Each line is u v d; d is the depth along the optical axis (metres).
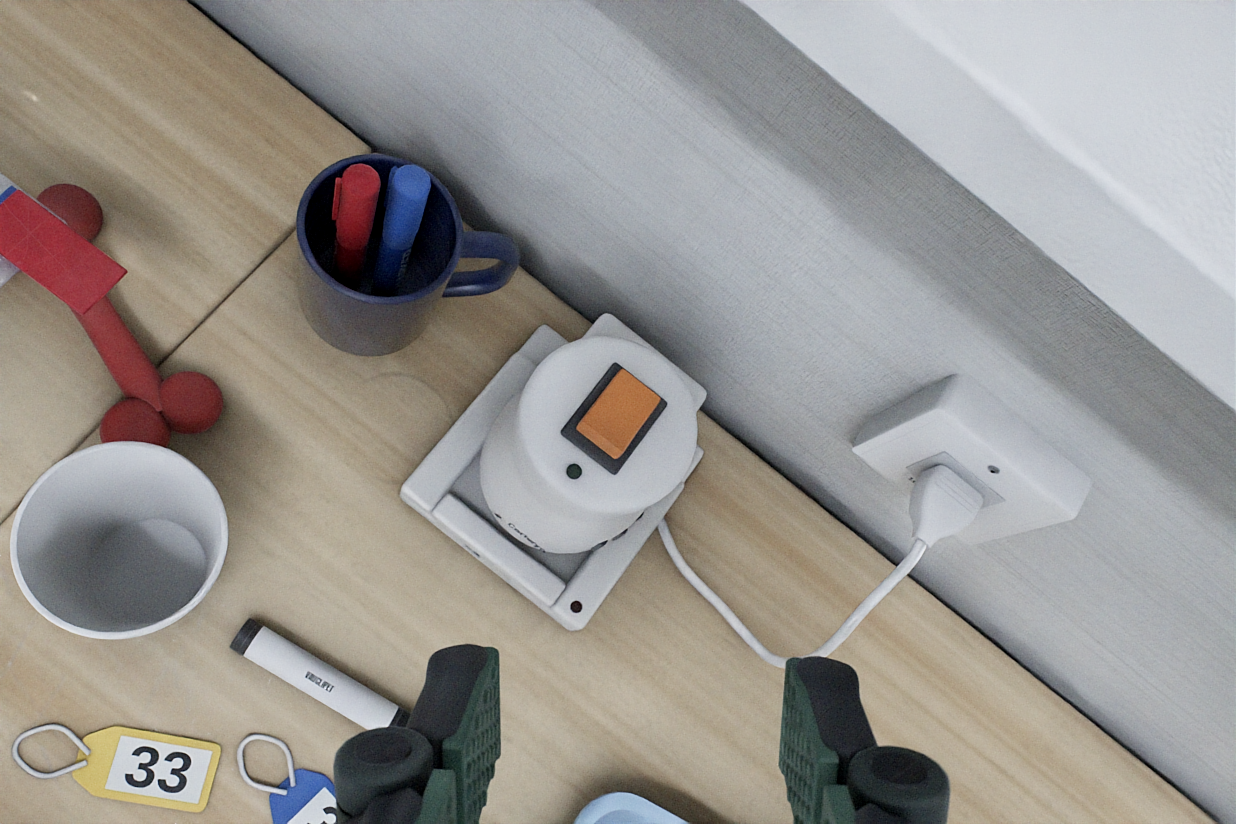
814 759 0.177
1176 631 0.550
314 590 0.548
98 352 0.531
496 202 0.615
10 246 0.429
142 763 0.502
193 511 0.494
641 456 0.457
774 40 0.400
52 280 0.430
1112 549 0.527
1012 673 0.651
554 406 0.454
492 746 0.204
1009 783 0.630
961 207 0.410
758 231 0.495
